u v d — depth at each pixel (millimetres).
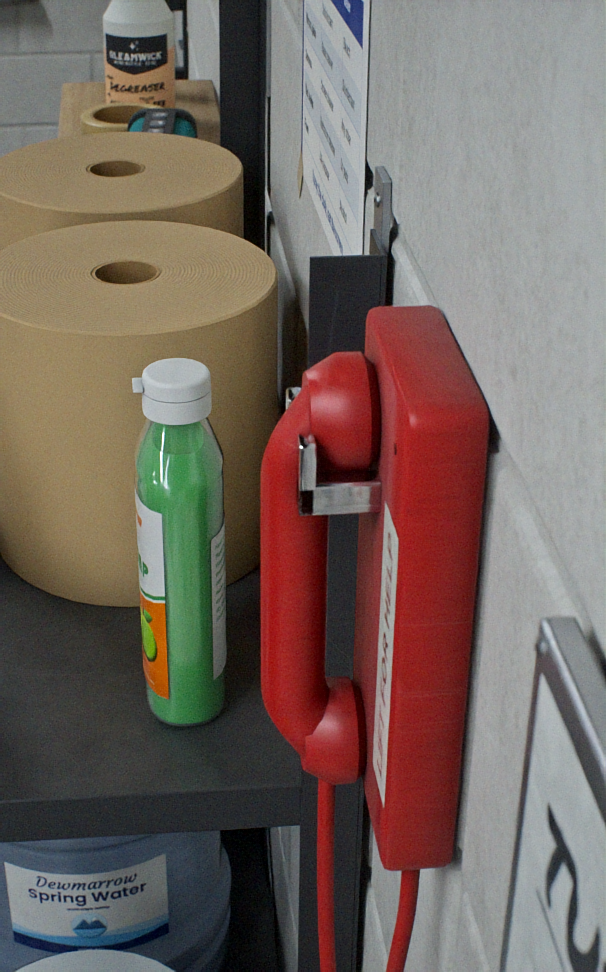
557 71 443
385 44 727
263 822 889
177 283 1005
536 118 468
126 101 1828
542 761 443
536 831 453
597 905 392
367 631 659
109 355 943
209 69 2157
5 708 936
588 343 426
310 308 733
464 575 573
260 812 885
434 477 551
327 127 937
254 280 1011
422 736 609
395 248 737
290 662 655
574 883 414
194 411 846
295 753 902
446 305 615
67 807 869
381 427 597
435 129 620
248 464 1027
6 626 1012
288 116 1160
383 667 617
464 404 545
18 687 955
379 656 627
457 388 555
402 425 550
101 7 4213
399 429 557
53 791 870
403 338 593
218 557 876
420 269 672
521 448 506
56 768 888
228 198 1180
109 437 970
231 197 1185
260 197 1354
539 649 440
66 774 883
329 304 733
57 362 951
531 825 459
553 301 460
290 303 1205
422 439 543
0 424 1010
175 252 1054
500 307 526
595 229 415
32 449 994
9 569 1072
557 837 430
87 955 1284
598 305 415
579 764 405
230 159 1234
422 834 634
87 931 1375
